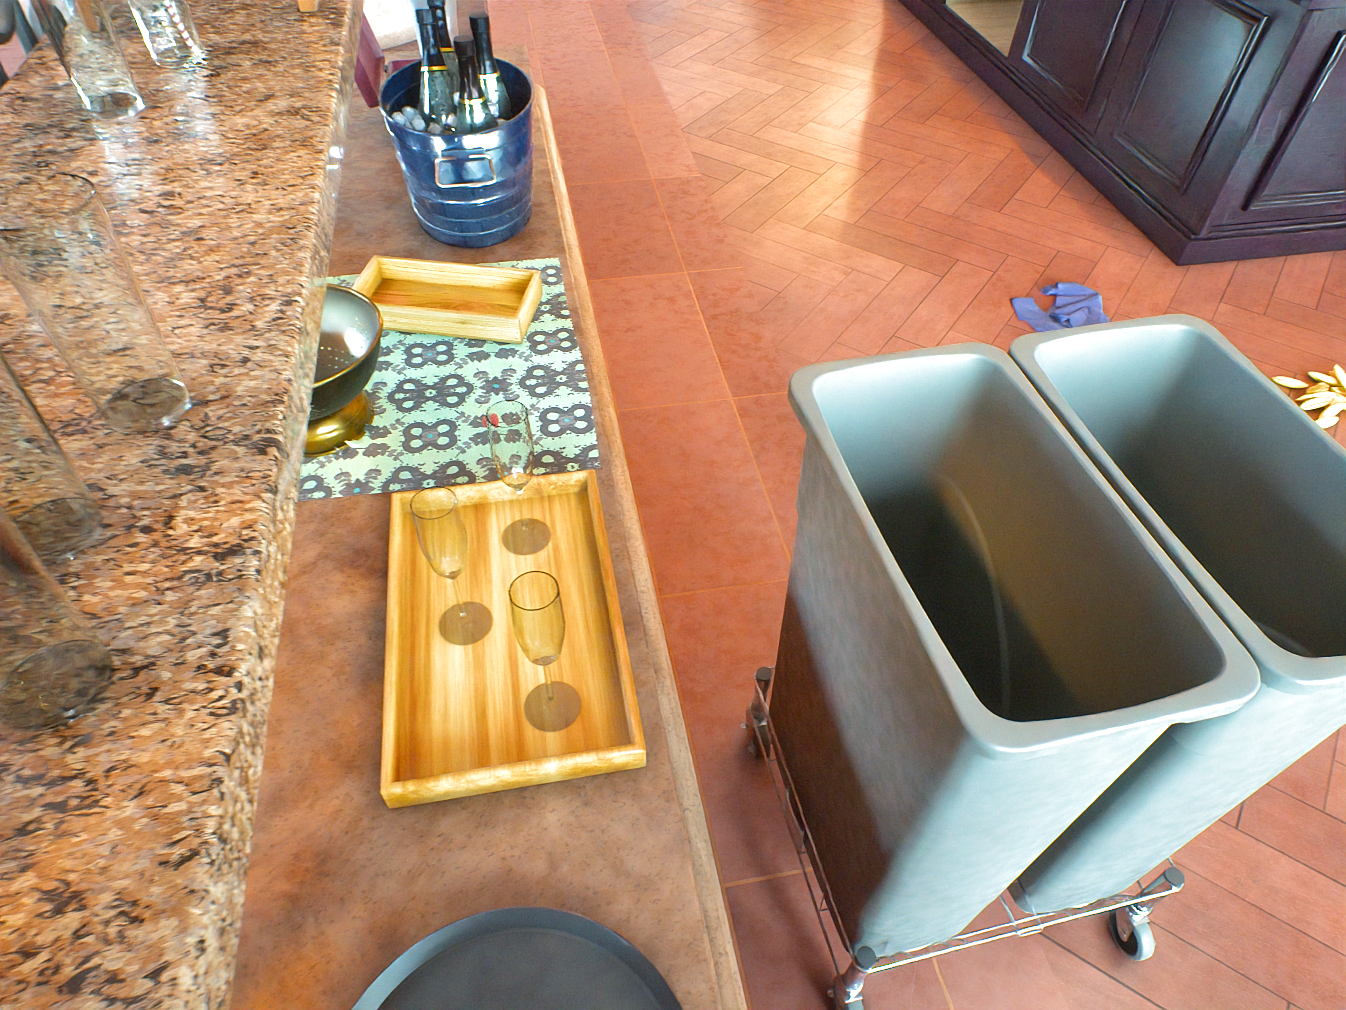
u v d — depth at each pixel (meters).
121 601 0.484
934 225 2.956
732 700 1.718
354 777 0.955
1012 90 3.570
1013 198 3.090
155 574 0.497
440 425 1.340
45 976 0.357
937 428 1.127
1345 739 1.680
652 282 2.701
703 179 3.151
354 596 1.120
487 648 1.060
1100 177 3.109
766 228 2.928
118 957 0.362
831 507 0.982
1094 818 1.097
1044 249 2.863
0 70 0.974
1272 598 1.049
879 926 1.161
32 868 0.386
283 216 0.764
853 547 0.931
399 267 1.564
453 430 1.333
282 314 0.667
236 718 0.442
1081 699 0.980
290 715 1.005
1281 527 1.023
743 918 1.444
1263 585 1.059
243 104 0.916
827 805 1.227
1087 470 0.916
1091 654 0.952
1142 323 1.093
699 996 0.815
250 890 0.873
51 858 0.389
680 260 2.787
